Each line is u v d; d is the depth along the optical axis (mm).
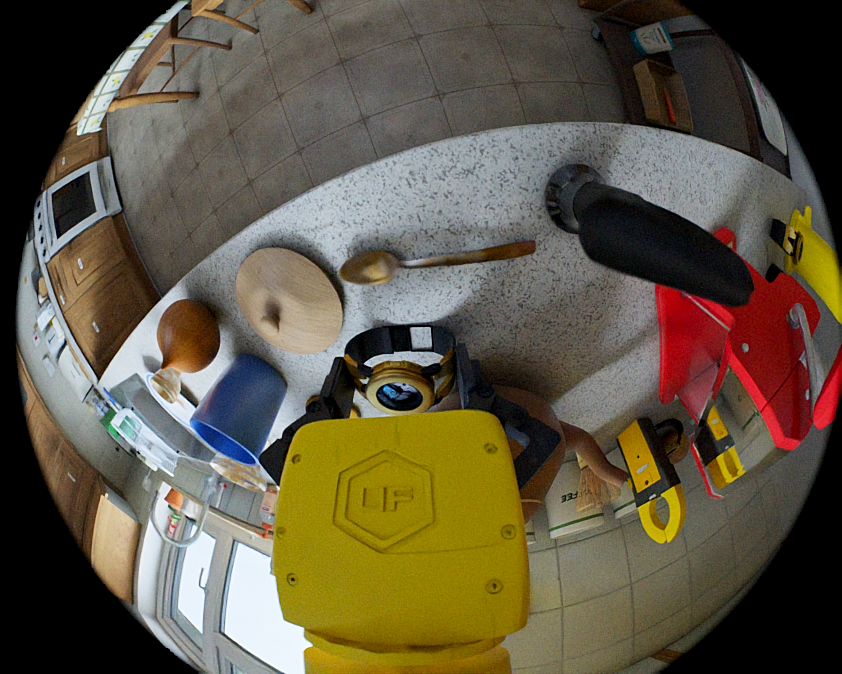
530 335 200
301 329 175
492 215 145
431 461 90
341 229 152
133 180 642
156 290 1170
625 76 417
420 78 636
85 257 442
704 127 368
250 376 205
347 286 177
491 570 53
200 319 166
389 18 439
